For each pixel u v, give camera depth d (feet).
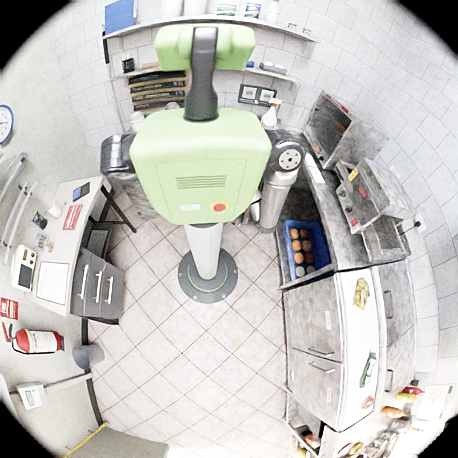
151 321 3.952
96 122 2.814
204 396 3.165
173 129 0.863
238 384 3.465
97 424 1.418
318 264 4.685
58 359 1.661
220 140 0.866
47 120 1.415
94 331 3.378
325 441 1.027
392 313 1.652
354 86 2.264
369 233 2.108
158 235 5.107
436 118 0.908
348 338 1.728
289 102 3.096
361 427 0.859
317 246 4.935
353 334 1.741
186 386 3.245
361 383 1.293
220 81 2.630
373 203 1.910
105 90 2.112
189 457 1.717
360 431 0.804
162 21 0.866
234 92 2.909
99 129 3.048
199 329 4.085
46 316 1.829
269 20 1.082
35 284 1.499
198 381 3.376
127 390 2.762
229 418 2.856
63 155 2.426
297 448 1.809
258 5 0.786
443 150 1.060
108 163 0.960
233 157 0.961
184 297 4.418
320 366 2.120
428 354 1.063
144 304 4.125
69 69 1.029
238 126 0.949
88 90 1.878
